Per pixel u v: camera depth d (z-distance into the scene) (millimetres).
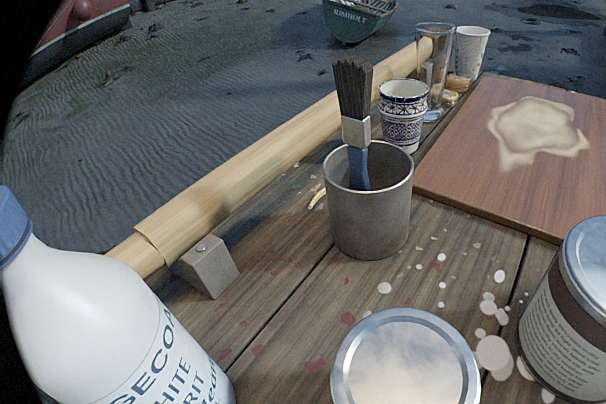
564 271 217
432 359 196
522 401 260
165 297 344
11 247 102
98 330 132
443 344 202
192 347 205
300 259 379
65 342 121
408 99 458
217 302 339
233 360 296
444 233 403
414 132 504
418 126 502
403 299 337
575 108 622
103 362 132
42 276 119
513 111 610
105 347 133
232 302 339
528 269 360
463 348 197
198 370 204
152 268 294
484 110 614
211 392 217
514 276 354
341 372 189
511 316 319
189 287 353
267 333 313
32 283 115
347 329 314
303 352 298
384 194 308
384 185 409
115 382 140
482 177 461
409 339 206
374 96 558
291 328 316
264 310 331
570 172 466
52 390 121
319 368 287
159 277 363
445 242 392
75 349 124
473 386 180
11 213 103
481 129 560
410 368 192
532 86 700
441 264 369
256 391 273
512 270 359
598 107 627
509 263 367
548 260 368
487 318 318
